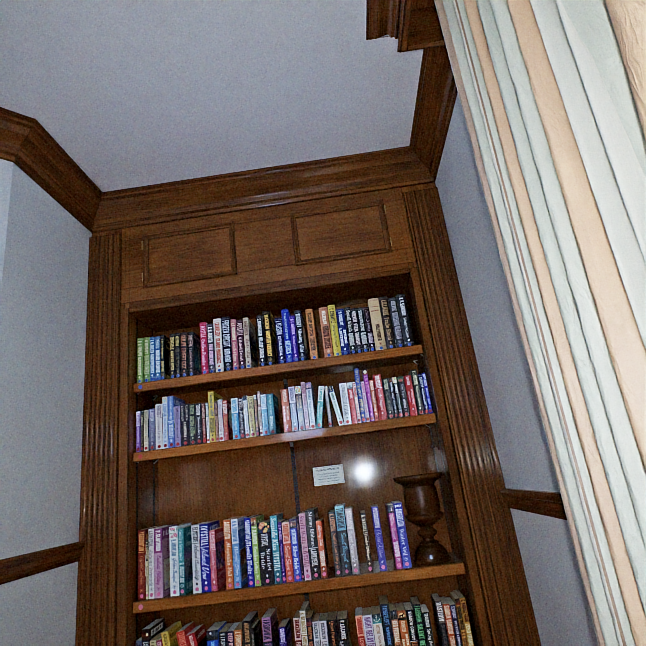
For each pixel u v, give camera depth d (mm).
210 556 1760
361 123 1887
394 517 1751
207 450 1854
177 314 2101
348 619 1756
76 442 1817
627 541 620
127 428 1865
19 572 1416
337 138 1953
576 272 673
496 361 1598
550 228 747
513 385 1466
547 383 830
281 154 2005
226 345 2000
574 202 650
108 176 2005
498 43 855
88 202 2060
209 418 1915
